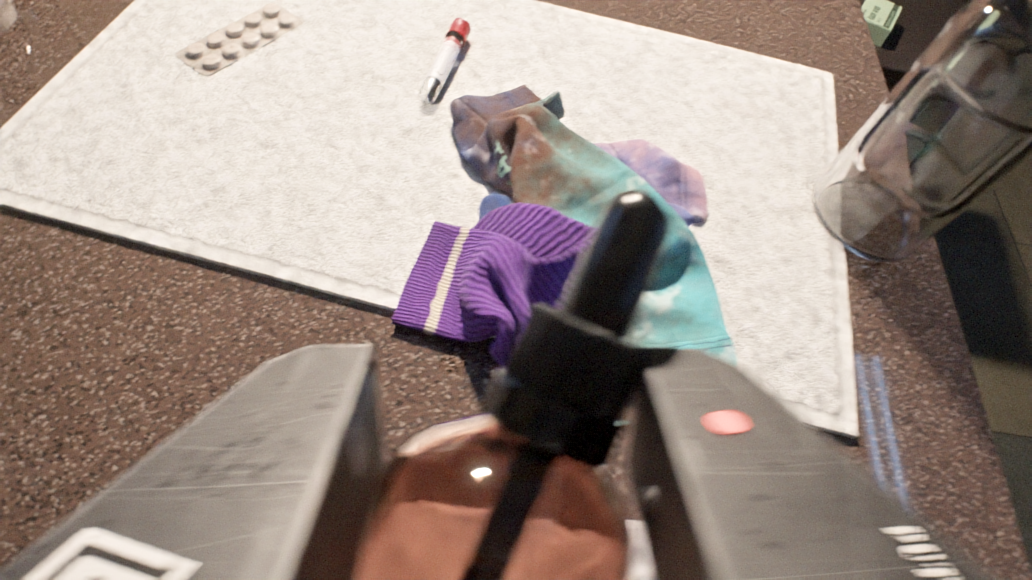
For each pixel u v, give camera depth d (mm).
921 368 384
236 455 76
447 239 380
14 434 304
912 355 388
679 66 515
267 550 63
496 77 482
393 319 355
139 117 421
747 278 402
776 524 69
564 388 93
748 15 576
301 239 381
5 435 303
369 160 422
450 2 529
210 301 356
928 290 419
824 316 392
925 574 63
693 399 89
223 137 419
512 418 94
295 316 357
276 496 70
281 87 451
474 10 527
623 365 95
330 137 430
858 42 573
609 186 405
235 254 370
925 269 429
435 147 435
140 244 372
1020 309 1594
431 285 369
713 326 371
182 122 423
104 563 61
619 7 560
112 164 397
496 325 336
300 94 450
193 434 79
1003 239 1727
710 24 561
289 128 430
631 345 95
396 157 426
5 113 416
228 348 342
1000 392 1448
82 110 419
